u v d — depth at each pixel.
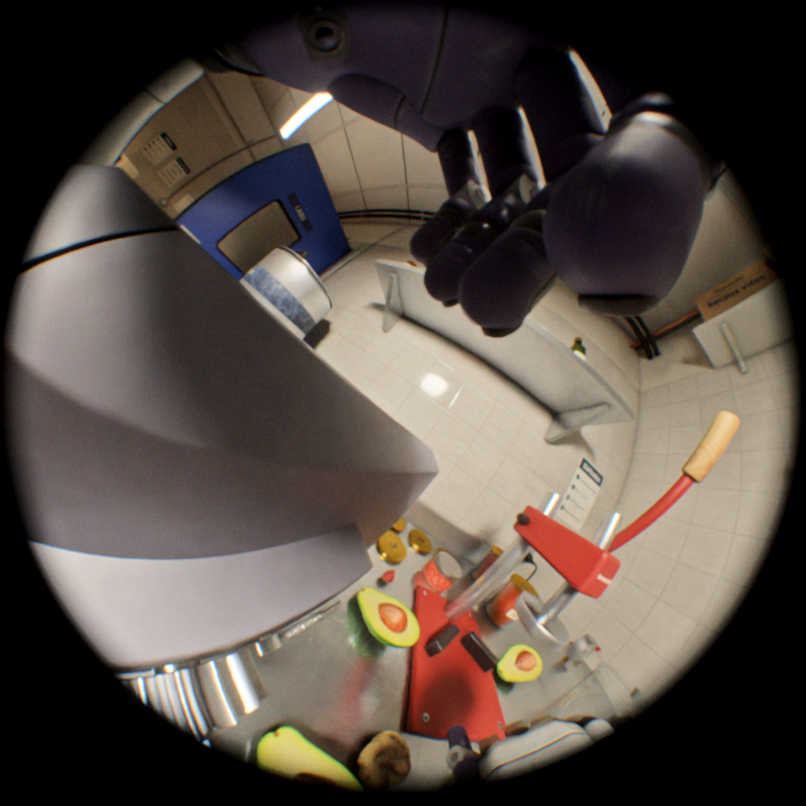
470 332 0.481
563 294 0.607
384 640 0.064
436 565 0.232
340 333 0.692
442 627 0.103
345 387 0.051
